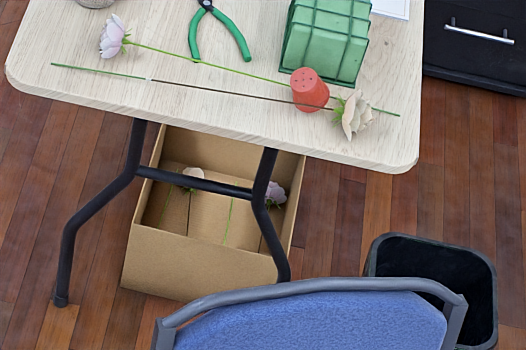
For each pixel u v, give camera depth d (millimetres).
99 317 2333
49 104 2689
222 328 1418
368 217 2647
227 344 1436
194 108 1707
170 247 2278
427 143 2843
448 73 2968
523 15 2811
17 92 2694
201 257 2285
